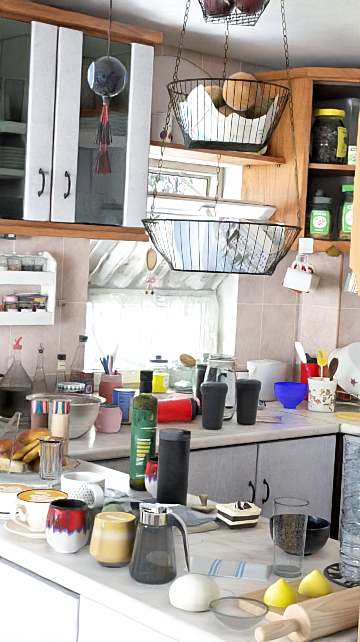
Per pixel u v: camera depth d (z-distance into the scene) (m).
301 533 2.004
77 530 1.965
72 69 3.197
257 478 3.499
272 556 2.029
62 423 2.768
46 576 1.919
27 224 3.161
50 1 3.258
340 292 4.274
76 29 3.218
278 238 2.004
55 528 1.963
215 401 3.416
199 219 1.844
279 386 3.976
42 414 2.771
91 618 1.830
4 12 3.049
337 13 3.221
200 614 1.684
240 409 3.564
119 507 2.142
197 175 4.227
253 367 4.157
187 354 4.068
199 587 1.696
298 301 4.438
